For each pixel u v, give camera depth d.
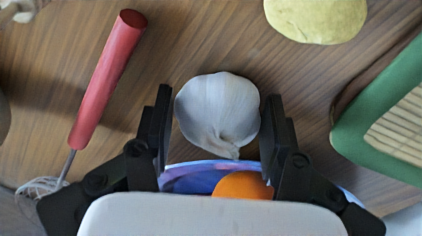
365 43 0.165
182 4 0.165
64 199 0.130
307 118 0.213
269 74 0.191
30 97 0.241
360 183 0.259
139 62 0.199
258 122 0.186
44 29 0.190
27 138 0.287
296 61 0.181
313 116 0.211
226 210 0.117
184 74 0.201
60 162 0.310
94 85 0.192
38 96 0.239
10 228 0.365
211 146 0.172
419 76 0.162
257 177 0.231
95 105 0.203
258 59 0.184
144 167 0.137
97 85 0.191
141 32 0.167
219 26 0.172
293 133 0.168
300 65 0.182
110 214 0.112
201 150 0.257
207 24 0.172
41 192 0.375
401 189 0.258
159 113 0.158
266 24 0.166
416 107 0.179
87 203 0.131
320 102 0.201
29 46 0.202
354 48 0.168
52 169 0.324
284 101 0.205
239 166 0.218
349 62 0.175
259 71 0.190
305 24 0.136
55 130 0.269
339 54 0.173
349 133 0.203
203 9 0.166
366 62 0.173
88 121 0.214
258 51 0.180
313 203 0.153
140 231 0.107
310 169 0.145
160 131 0.151
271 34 0.170
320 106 0.203
